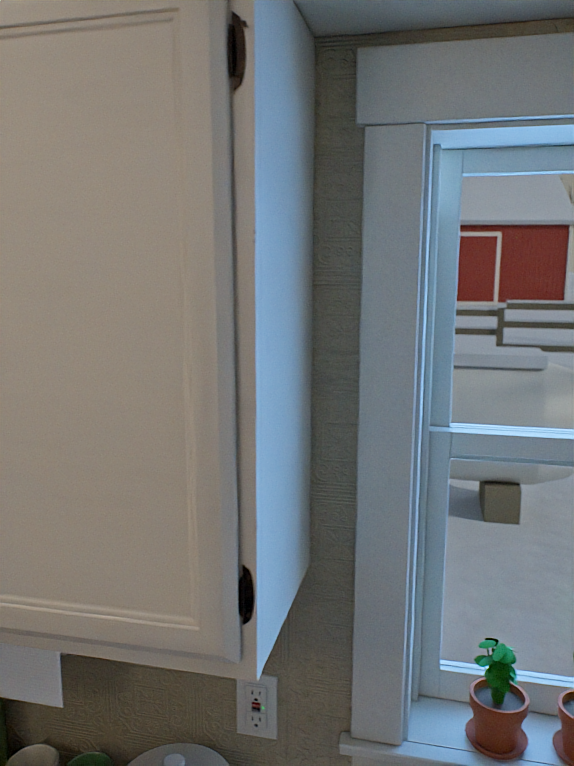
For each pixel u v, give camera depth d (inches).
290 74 30.08
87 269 26.91
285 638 41.67
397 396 36.82
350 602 40.27
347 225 36.54
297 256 33.19
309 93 34.32
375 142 34.83
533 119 33.38
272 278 28.48
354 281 36.96
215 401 26.28
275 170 28.19
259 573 28.48
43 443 28.78
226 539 27.35
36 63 25.94
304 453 37.20
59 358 27.89
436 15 32.01
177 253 25.91
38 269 27.42
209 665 29.37
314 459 39.26
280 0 27.78
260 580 28.71
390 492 37.84
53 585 29.91
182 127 24.84
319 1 30.37
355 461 38.70
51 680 38.71
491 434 41.10
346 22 32.97
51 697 38.92
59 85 25.87
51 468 28.89
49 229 27.00
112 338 27.17
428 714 43.30
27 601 30.25
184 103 24.57
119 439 27.88
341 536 39.69
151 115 25.22
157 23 24.55
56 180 26.57
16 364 28.42
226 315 25.85
